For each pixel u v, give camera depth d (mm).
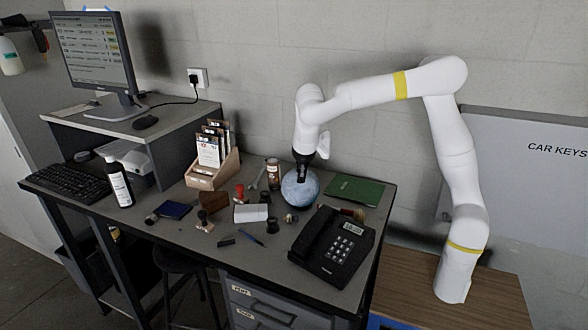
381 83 684
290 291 804
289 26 1119
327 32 1071
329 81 1150
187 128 1252
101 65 1165
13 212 2004
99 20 1077
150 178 1213
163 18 1344
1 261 2103
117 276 1368
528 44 854
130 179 1243
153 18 1367
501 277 1023
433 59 682
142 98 1487
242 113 1399
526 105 920
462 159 743
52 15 1153
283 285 811
